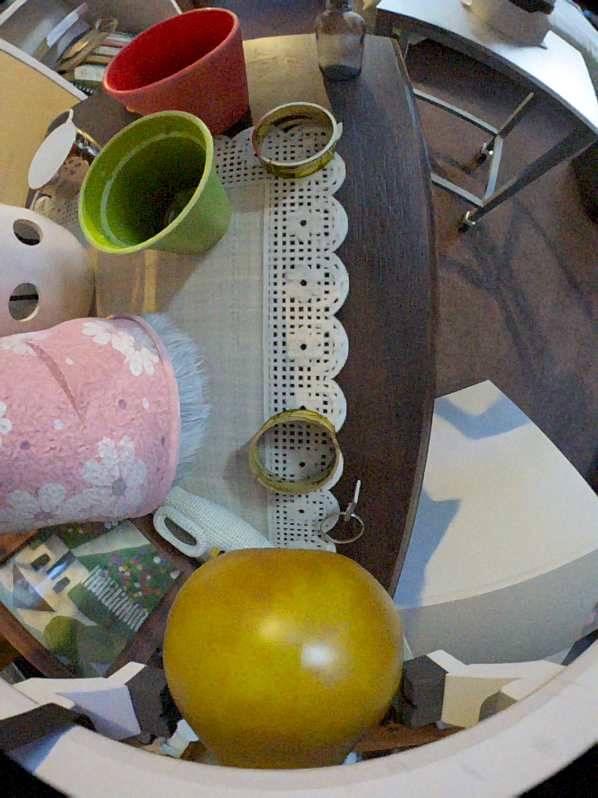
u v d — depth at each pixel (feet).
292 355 0.705
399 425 0.706
